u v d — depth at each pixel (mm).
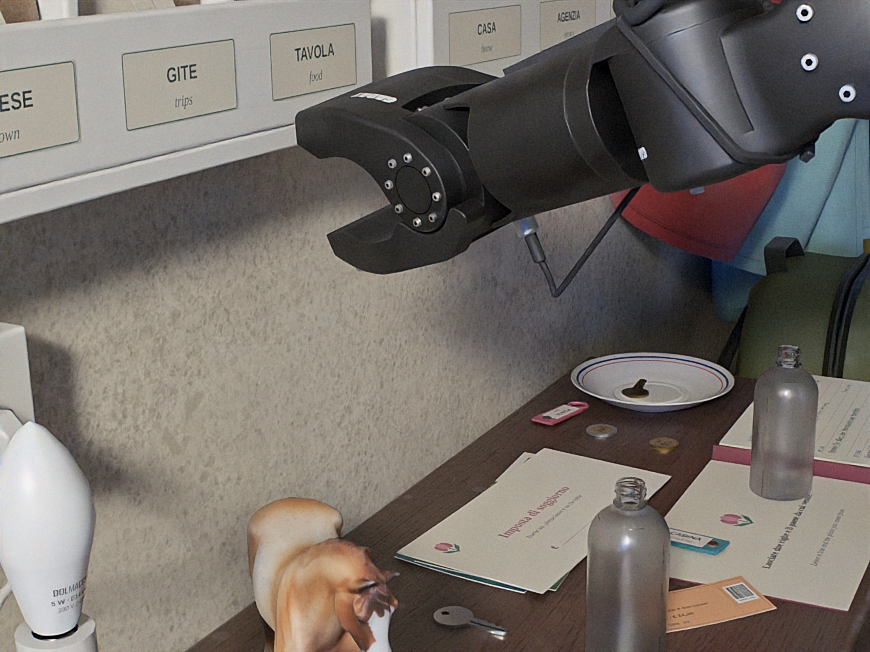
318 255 892
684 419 1165
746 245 1554
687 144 509
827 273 1374
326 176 889
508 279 1165
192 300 778
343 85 764
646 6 496
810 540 924
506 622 828
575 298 1309
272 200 837
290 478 894
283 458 884
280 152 838
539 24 969
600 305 1373
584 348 1347
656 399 1201
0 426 568
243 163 806
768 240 1556
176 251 760
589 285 1338
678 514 971
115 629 750
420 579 886
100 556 732
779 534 935
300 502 695
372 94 660
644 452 1094
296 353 882
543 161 570
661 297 1547
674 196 1306
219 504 826
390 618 578
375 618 570
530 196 594
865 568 881
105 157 597
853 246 1623
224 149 674
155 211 739
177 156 642
